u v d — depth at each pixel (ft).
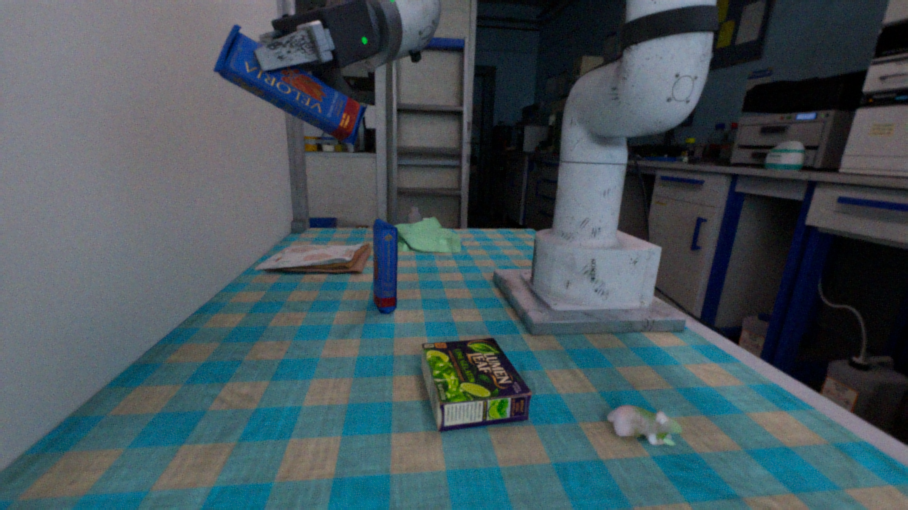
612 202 1.507
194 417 0.954
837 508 0.758
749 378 1.188
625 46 1.116
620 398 1.074
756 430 0.965
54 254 0.907
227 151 1.823
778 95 5.249
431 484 0.785
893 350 5.245
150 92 1.259
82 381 0.986
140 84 1.211
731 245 5.657
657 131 1.209
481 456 0.859
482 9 17.509
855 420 1.027
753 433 0.955
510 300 1.688
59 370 0.920
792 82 4.984
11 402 0.806
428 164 7.211
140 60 1.211
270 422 0.944
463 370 1.022
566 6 15.327
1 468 0.785
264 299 1.673
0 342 0.784
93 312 1.022
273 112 2.493
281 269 2.041
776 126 5.189
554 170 11.084
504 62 18.247
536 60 18.418
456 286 1.894
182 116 1.445
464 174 7.098
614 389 1.114
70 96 0.952
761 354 5.044
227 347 1.279
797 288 4.596
